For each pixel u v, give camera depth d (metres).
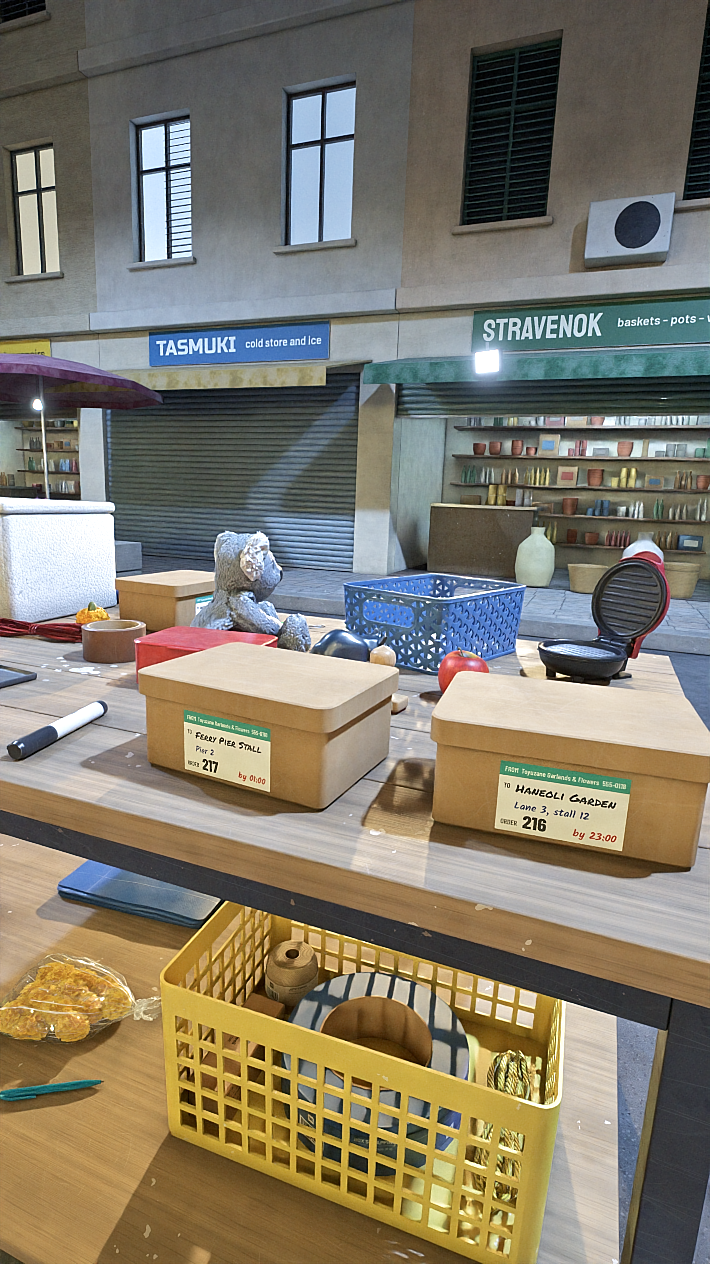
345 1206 0.762
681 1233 0.416
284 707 0.501
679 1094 0.400
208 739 0.548
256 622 0.968
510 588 1.041
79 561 1.262
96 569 1.309
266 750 0.522
